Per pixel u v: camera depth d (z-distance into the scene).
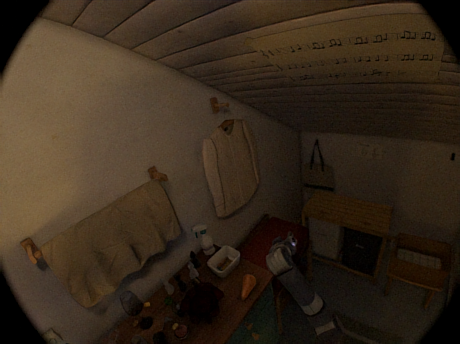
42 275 0.735
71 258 0.712
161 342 0.856
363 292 1.764
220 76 1.061
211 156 1.227
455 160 1.494
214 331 0.916
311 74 0.864
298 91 1.100
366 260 1.799
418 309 1.489
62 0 0.510
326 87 0.977
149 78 0.964
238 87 1.189
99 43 0.774
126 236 0.880
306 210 1.945
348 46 0.609
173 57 0.903
